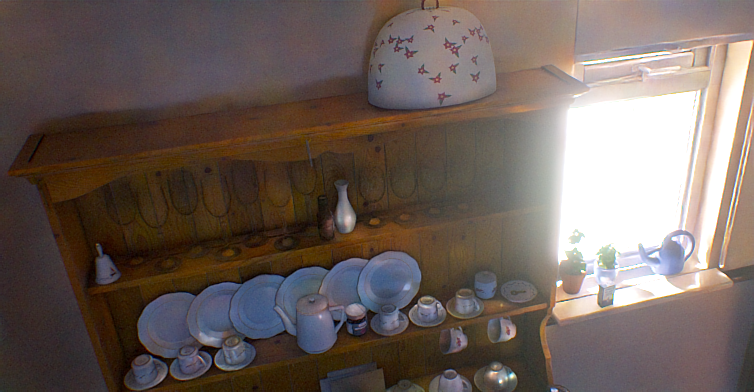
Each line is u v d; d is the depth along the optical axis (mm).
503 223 2079
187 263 1734
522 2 1807
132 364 1806
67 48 1551
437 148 1897
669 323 2551
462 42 1585
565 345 2449
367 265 1983
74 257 1592
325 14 1678
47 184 1475
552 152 1853
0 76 1539
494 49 1847
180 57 1629
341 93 1782
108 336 1777
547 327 2383
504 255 2137
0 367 1867
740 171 2301
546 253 2009
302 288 1967
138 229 1760
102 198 1696
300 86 1743
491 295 2086
